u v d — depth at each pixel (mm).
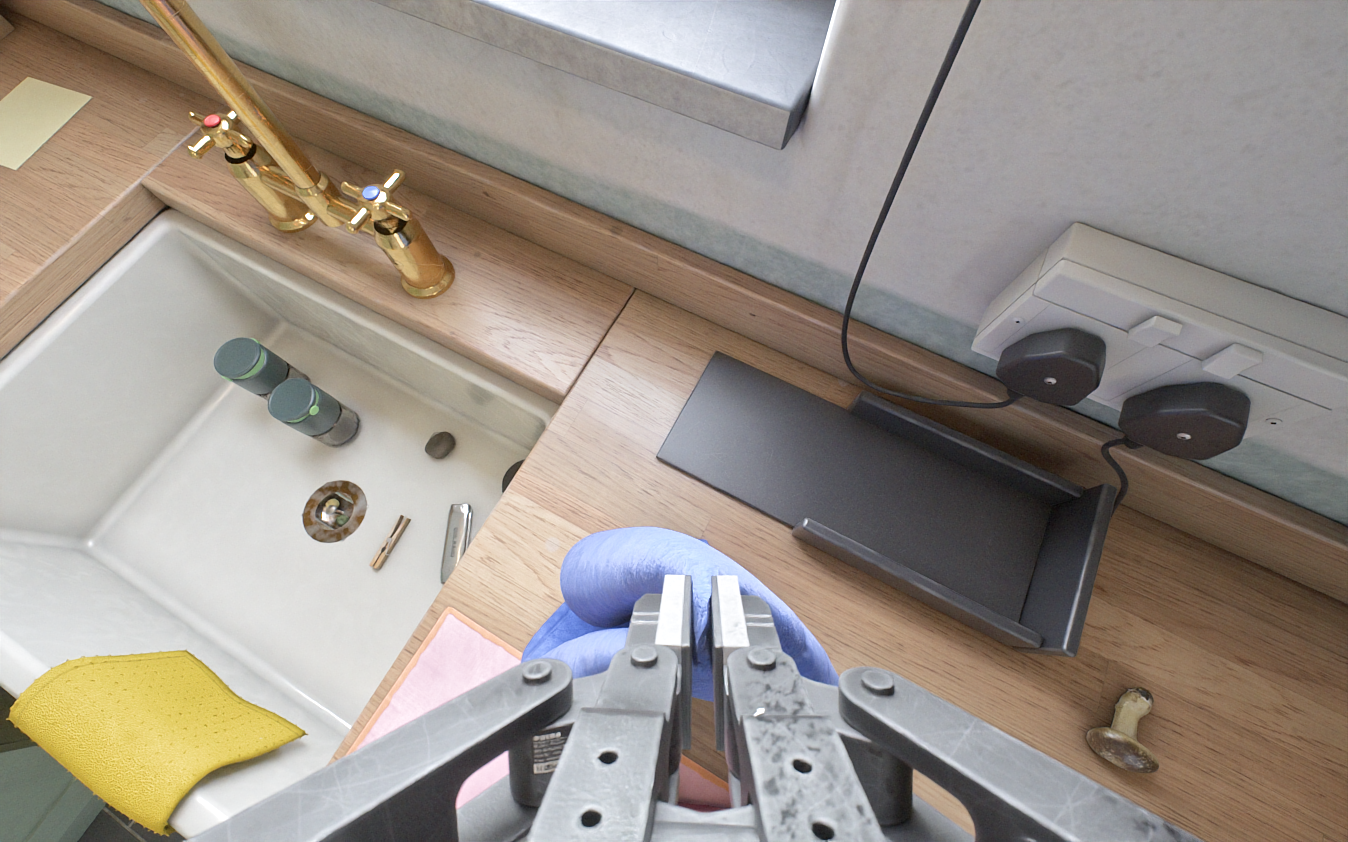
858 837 56
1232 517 395
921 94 269
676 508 457
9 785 922
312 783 71
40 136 635
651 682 91
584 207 489
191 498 738
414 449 755
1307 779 377
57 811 1033
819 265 409
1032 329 313
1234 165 232
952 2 232
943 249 342
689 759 390
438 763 74
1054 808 64
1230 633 412
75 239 582
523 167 489
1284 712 392
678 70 310
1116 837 60
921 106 274
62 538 686
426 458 750
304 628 673
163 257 650
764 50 313
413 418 772
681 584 132
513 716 83
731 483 458
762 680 91
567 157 446
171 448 759
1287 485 369
